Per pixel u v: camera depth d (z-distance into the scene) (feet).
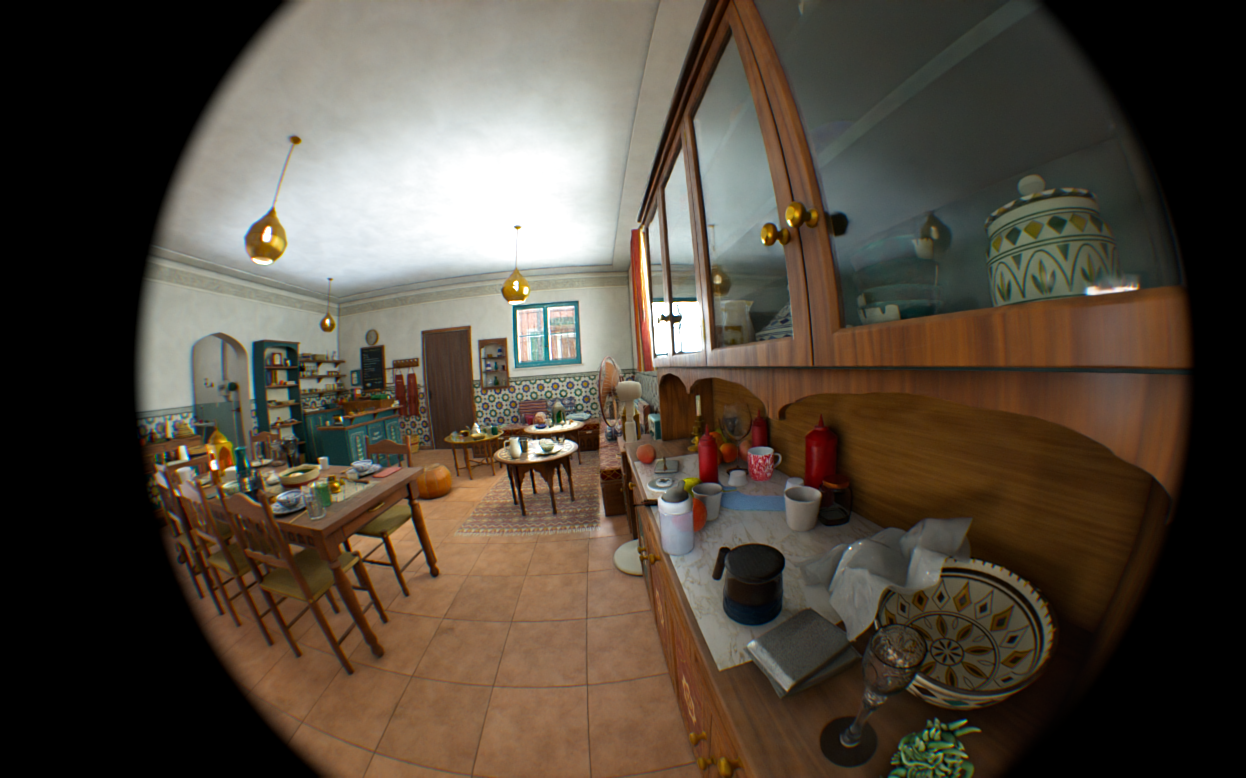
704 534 1.993
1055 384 0.319
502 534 6.484
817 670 0.705
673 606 1.910
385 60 2.182
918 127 0.635
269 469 3.092
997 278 0.579
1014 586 0.568
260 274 5.960
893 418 1.627
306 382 9.943
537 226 10.122
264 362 6.598
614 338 16.723
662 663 3.043
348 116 2.815
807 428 2.563
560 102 4.564
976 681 0.398
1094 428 0.225
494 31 2.563
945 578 0.863
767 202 1.440
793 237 1.134
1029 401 0.382
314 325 10.578
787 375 1.405
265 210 3.487
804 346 1.155
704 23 1.316
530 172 6.809
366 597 3.205
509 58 3.194
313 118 2.316
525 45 3.018
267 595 1.327
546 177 7.193
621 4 2.565
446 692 2.038
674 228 3.022
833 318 0.981
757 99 1.151
